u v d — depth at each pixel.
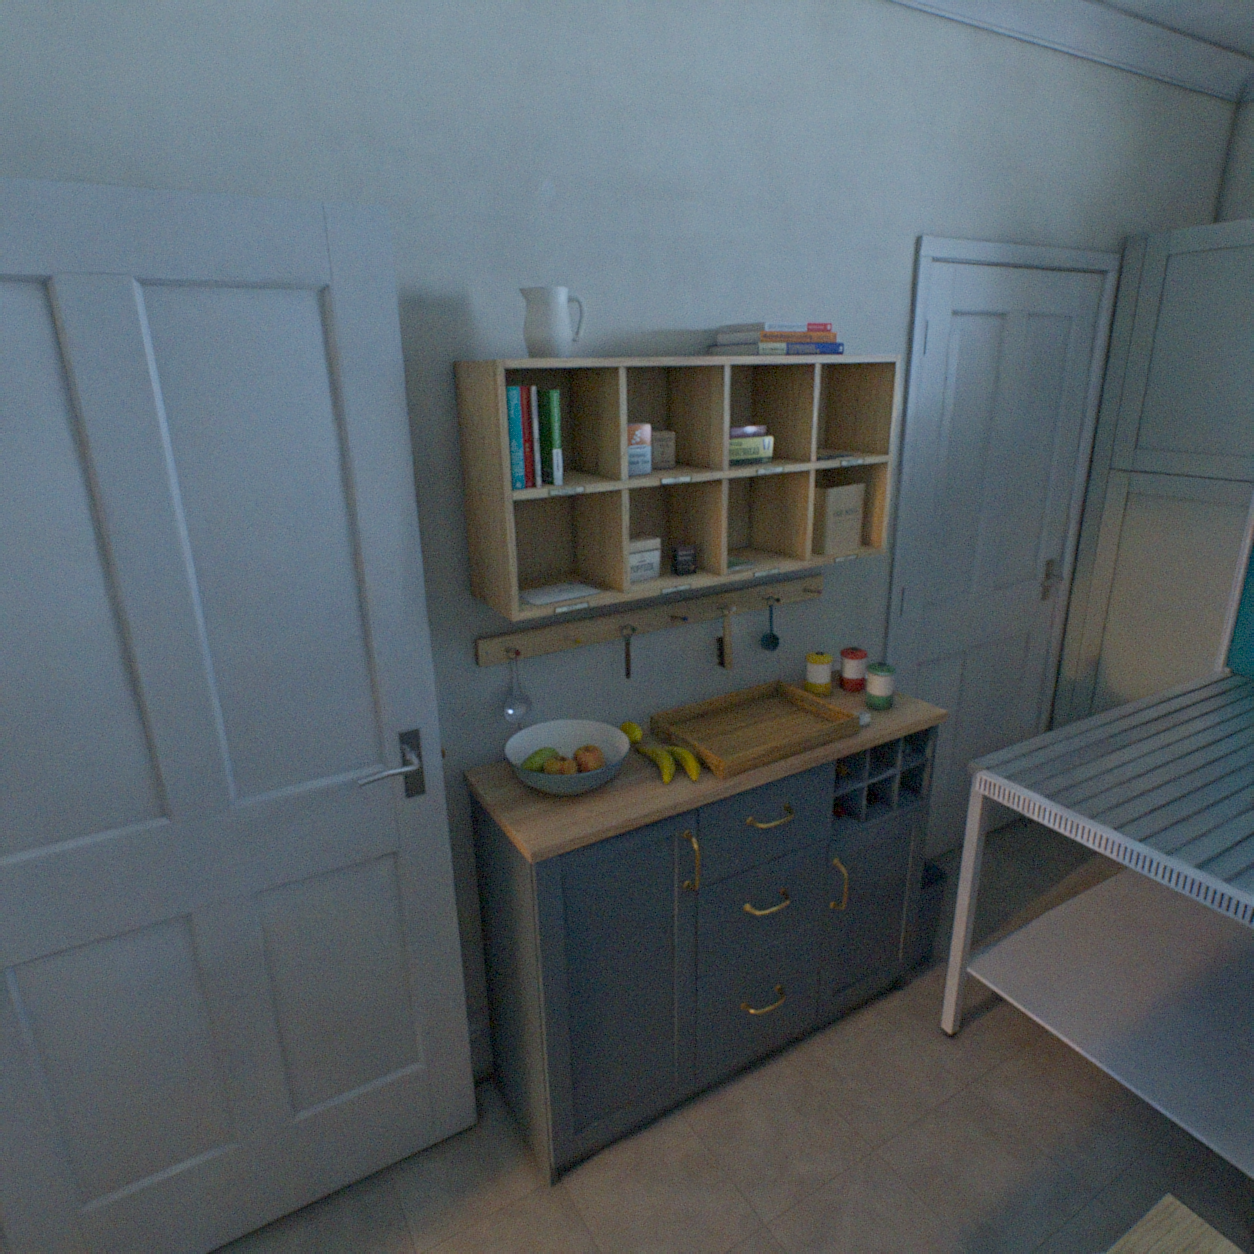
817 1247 1.665
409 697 1.578
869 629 2.452
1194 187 2.734
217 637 1.385
